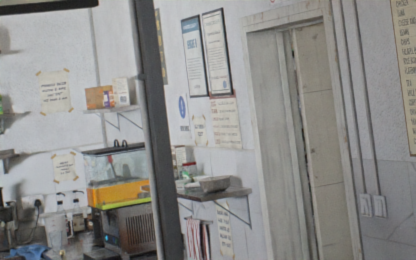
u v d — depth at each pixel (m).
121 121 7.420
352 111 4.080
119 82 6.849
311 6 4.330
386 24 3.791
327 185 5.096
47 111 7.710
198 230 5.837
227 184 5.213
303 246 5.048
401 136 3.770
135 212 6.198
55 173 7.693
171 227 2.782
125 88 6.861
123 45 7.173
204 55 5.649
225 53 5.319
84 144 7.800
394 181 3.850
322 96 5.130
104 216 6.434
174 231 2.784
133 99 7.072
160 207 2.801
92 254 6.318
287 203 5.046
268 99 5.056
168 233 2.777
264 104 5.044
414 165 3.705
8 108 7.599
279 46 5.093
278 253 5.003
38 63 7.716
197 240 5.867
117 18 7.248
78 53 7.845
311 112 5.095
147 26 2.806
